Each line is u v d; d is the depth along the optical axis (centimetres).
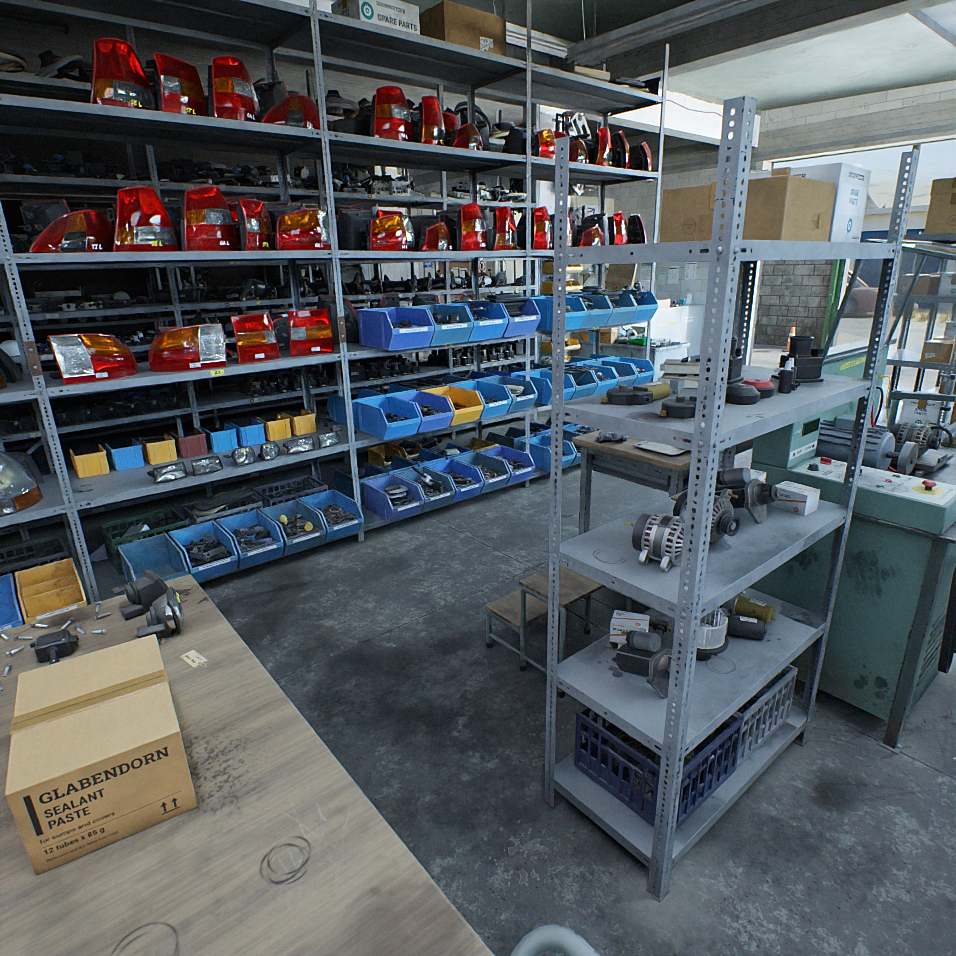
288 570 358.8
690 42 504.2
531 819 193.0
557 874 175.1
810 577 226.3
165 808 101.4
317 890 90.1
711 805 182.1
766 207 135.7
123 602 171.6
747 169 109.0
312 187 517.0
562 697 247.3
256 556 339.9
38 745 96.2
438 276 629.6
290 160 889.4
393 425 372.9
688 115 778.1
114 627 159.4
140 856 95.9
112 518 441.9
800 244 128.8
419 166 424.6
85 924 85.7
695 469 127.8
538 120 595.6
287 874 92.7
